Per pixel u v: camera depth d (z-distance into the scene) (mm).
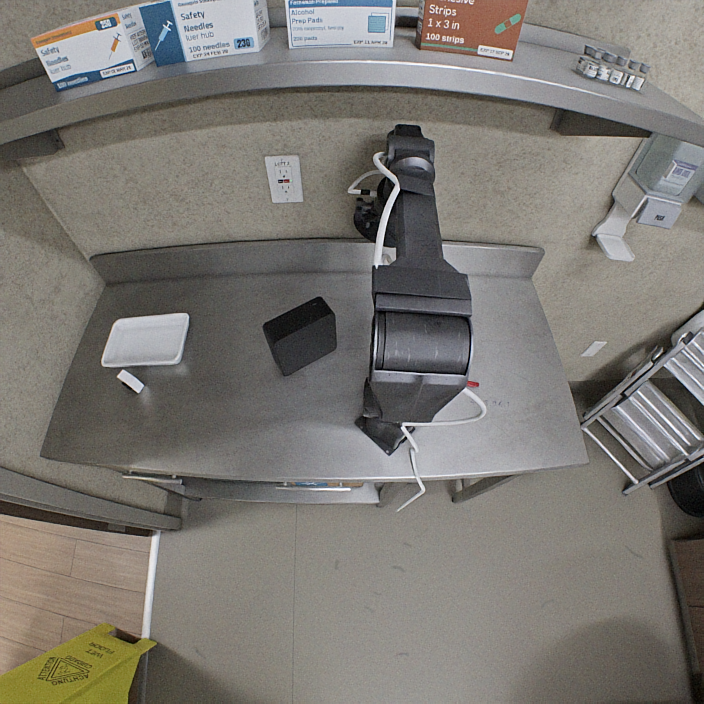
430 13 276
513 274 876
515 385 718
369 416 587
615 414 1360
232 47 302
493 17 272
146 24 264
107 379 719
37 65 387
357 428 671
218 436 658
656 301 985
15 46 359
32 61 380
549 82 280
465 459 637
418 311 275
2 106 320
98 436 647
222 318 807
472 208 733
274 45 327
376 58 283
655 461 1256
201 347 764
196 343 770
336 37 303
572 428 664
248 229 786
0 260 535
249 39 297
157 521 1146
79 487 773
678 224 699
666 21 340
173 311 819
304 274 878
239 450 645
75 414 671
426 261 292
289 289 852
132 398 696
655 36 364
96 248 793
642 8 335
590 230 757
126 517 957
